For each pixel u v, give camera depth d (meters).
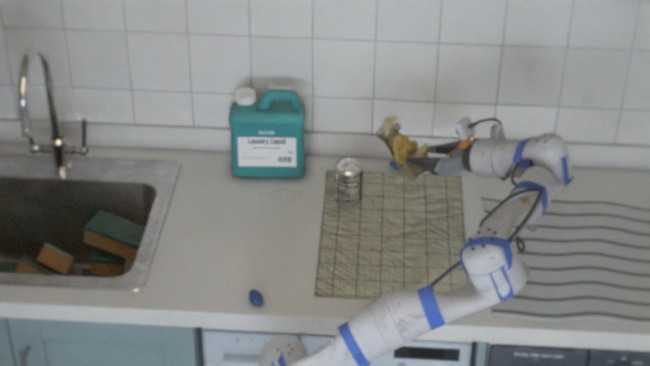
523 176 2.035
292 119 2.569
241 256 2.411
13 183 2.667
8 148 2.764
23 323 2.333
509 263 1.851
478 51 2.582
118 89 2.705
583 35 2.542
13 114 2.762
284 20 2.573
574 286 2.333
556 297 2.303
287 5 2.552
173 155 2.743
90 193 2.666
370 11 2.546
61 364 2.401
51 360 2.397
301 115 2.573
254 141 2.604
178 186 2.631
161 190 2.613
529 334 2.231
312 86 2.664
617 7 2.499
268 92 2.568
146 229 2.485
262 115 2.569
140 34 2.618
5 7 2.603
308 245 2.445
